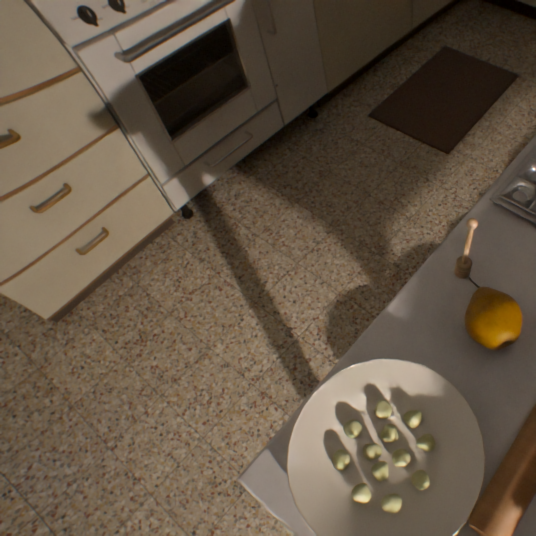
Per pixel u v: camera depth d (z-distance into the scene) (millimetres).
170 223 1691
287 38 1574
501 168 1829
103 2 1063
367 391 499
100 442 1290
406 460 455
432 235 1661
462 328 547
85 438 1296
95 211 1335
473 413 475
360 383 501
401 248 1633
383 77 2146
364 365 505
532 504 446
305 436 470
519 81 2118
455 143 1899
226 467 1256
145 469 1252
